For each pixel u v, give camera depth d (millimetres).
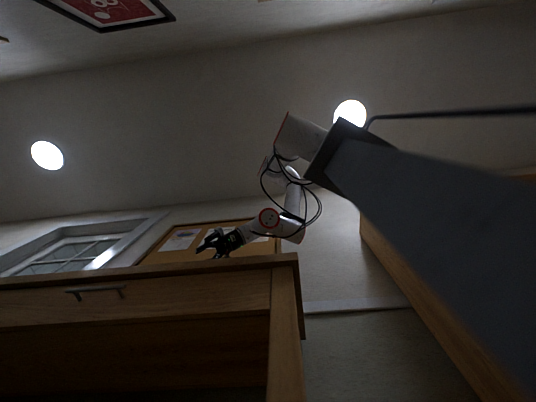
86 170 2160
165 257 1286
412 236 187
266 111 1904
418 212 193
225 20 1290
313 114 1904
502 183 140
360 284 906
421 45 1688
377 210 250
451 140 1963
